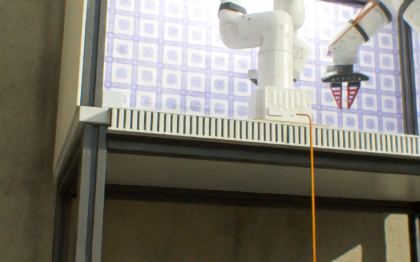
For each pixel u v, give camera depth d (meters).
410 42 2.321
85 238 1.028
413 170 1.268
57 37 2.029
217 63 2.086
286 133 1.148
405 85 2.281
